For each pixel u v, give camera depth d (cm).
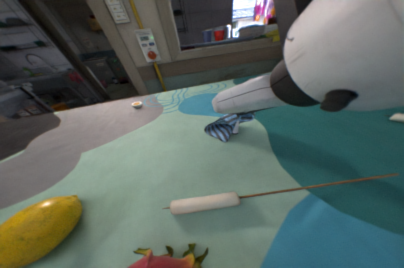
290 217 17.6
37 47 207.8
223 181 23.2
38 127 51.6
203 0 217.8
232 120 27.9
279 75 10.1
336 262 13.9
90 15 346.3
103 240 18.0
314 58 5.9
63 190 25.6
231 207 19.5
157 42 78.0
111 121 48.4
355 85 5.5
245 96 12.2
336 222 16.6
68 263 16.4
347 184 20.3
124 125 44.7
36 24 191.3
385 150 24.5
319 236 15.7
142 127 42.1
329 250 14.7
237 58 96.3
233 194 19.2
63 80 203.9
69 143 39.3
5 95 105.5
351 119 33.2
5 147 41.8
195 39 255.3
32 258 14.7
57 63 229.0
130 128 42.5
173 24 72.7
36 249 14.7
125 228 18.9
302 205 18.7
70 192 25.0
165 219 19.2
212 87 67.6
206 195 21.5
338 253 14.4
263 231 16.8
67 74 219.5
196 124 39.8
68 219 17.4
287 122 35.3
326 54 5.4
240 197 19.5
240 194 20.9
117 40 71.7
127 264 15.7
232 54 93.2
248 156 27.2
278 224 17.2
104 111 57.5
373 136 27.7
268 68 110.3
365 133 28.7
